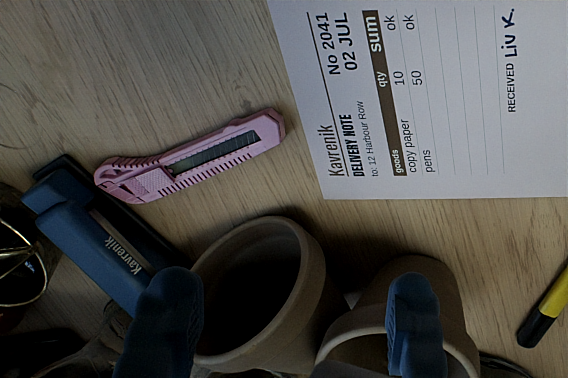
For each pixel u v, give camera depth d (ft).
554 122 1.284
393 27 1.175
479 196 1.412
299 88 1.270
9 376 1.740
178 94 1.297
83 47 1.242
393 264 1.497
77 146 1.393
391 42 1.194
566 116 1.274
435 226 1.482
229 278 1.505
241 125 1.293
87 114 1.340
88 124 1.355
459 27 1.168
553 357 1.758
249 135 1.314
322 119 1.311
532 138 1.310
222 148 1.338
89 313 1.748
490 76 1.226
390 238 1.513
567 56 1.194
